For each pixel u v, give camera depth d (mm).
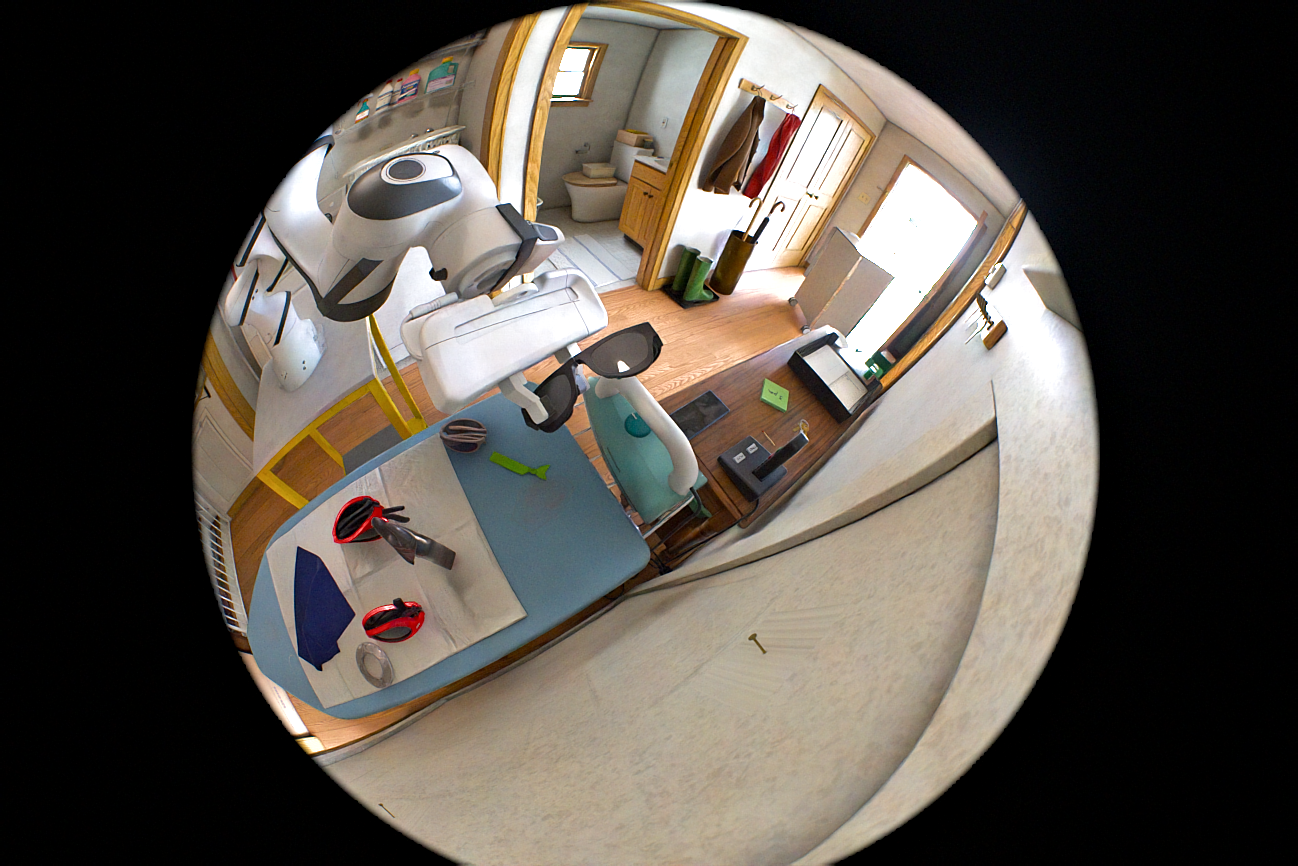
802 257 2943
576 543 456
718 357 1970
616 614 769
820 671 93
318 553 321
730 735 88
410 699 281
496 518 444
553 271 274
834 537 223
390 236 152
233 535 574
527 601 402
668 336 1955
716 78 744
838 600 134
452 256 206
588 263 2157
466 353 213
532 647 1059
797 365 887
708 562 511
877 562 135
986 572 55
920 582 89
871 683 65
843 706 65
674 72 1227
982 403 122
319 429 1158
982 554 63
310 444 1105
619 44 912
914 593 87
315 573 302
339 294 166
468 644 351
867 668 73
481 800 80
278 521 854
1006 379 97
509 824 55
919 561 101
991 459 95
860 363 1059
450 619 359
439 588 374
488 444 491
